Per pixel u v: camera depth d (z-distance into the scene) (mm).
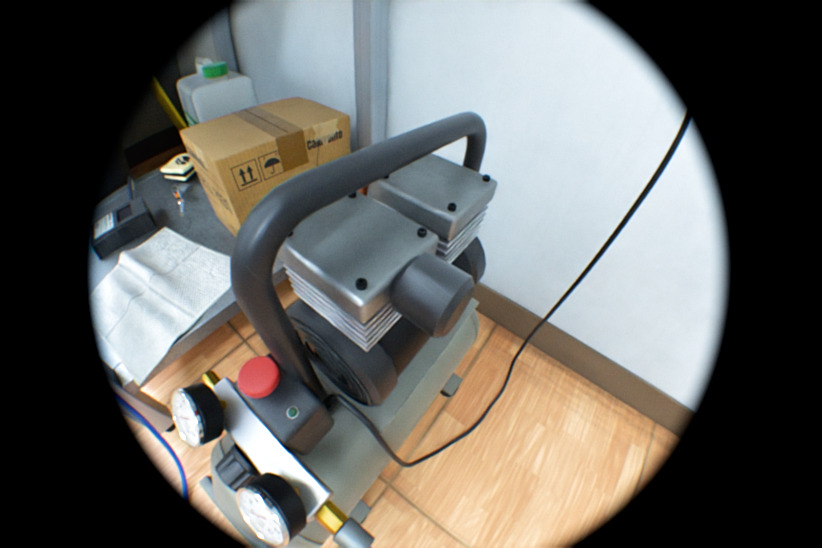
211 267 465
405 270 159
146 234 508
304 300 224
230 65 668
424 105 449
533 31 296
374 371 214
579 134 336
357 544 180
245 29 590
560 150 362
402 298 159
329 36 473
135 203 503
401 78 443
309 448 230
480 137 257
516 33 309
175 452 373
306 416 197
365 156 152
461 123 215
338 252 176
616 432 489
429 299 151
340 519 194
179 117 852
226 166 362
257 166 398
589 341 513
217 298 425
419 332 256
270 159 408
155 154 1071
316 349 246
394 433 322
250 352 553
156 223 532
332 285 161
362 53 402
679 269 341
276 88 654
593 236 400
